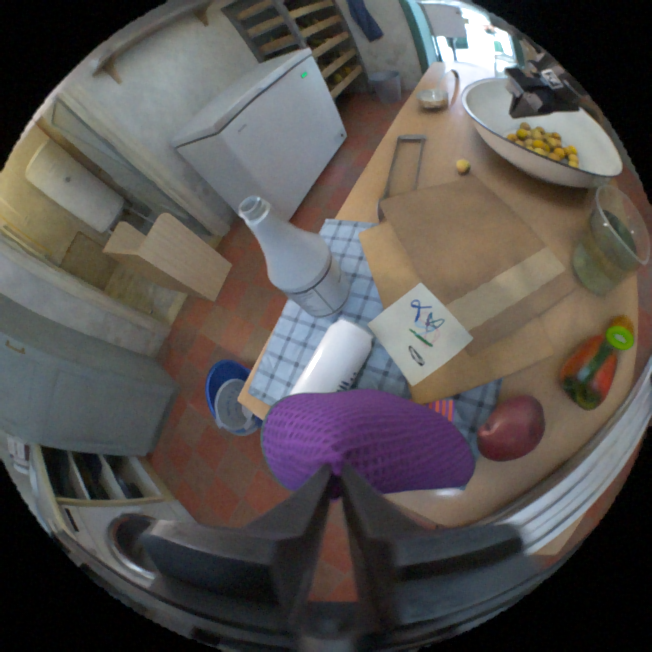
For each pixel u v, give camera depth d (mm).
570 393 220
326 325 411
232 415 1092
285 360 417
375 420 153
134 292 2330
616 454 138
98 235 2517
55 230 1991
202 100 1342
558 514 155
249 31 1195
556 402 240
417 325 351
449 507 250
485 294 323
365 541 53
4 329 555
